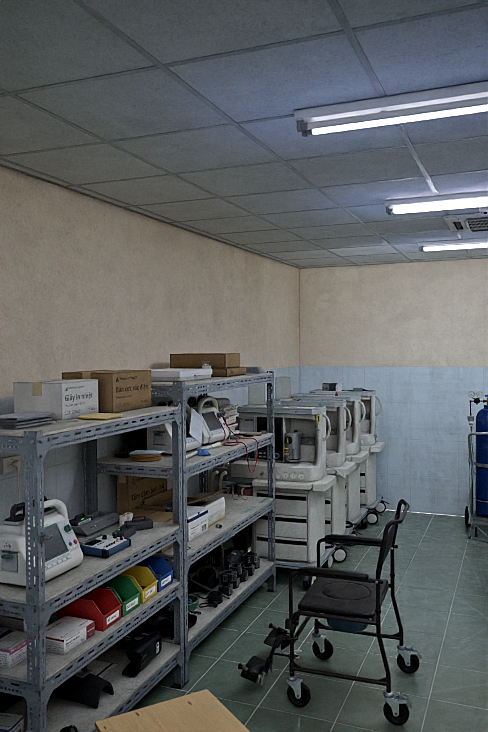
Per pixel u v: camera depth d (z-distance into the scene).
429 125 2.759
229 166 3.348
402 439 7.446
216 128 2.764
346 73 2.221
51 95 2.395
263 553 5.264
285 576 5.400
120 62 2.122
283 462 5.385
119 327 4.289
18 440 2.576
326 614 3.409
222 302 5.790
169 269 4.904
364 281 7.548
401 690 3.629
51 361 3.665
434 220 4.877
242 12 1.812
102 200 4.085
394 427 7.475
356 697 3.560
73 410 3.084
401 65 2.165
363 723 3.320
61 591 2.697
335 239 5.700
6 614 2.629
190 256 5.219
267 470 5.252
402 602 4.847
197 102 2.469
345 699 3.542
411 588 5.121
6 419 2.725
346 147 3.048
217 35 1.943
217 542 4.099
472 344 7.140
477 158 3.260
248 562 4.815
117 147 3.006
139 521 3.571
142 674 3.370
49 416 3.025
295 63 2.138
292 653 3.470
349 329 7.629
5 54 2.063
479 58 2.124
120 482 4.147
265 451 5.423
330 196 4.047
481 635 4.302
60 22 1.862
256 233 5.353
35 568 2.567
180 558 3.643
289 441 5.299
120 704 3.105
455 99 2.374
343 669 3.862
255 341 6.527
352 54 2.077
